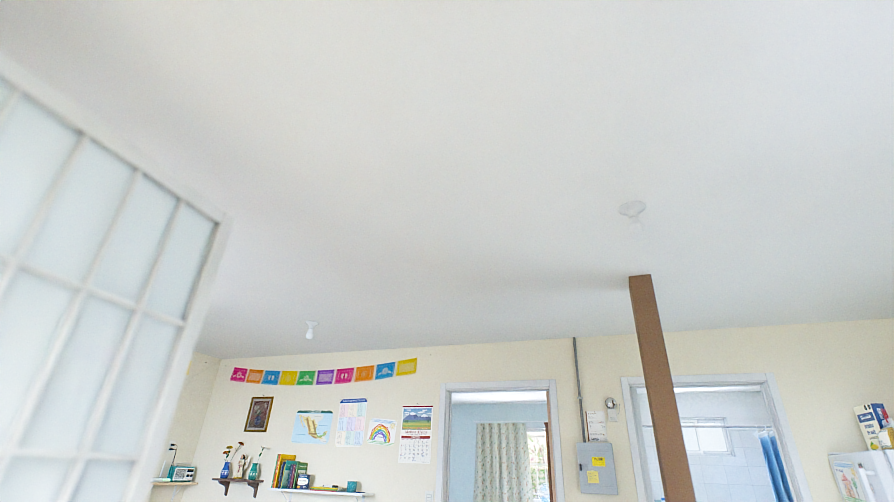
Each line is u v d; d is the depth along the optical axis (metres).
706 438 5.409
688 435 5.467
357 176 1.746
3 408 0.795
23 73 0.861
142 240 1.087
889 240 2.035
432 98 1.368
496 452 6.638
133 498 0.977
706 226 1.985
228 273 2.680
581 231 2.067
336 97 1.379
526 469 6.456
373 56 1.237
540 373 3.588
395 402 3.917
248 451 4.217
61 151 0.933
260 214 2.037
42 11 1.151
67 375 0.899
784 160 1.565
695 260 2.291
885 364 2.845
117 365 0.980
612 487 2.987
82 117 0.959
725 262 2.299
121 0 1.115
